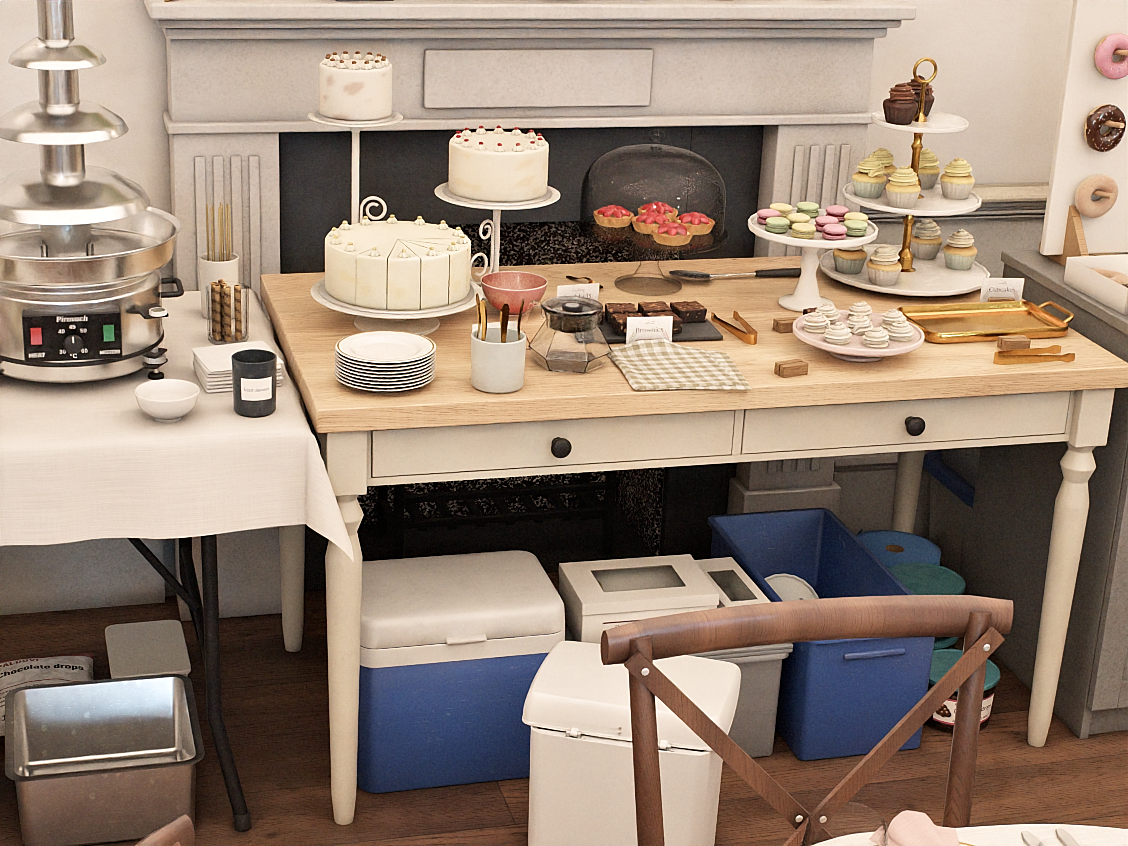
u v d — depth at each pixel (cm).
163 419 289.8
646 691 201.4
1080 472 335.6
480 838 320.3
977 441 329.7
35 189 293.5
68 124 290.9
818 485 420.8
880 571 368.0
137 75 360.7
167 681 337.1
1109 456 344.7
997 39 406.0
